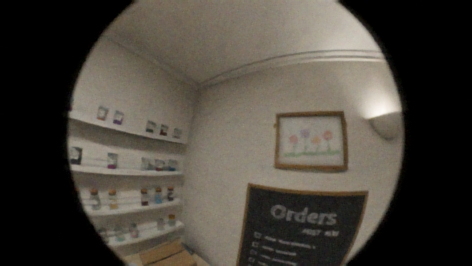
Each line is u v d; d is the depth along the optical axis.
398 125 0.134
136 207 0.426
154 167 0.639
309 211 0.357
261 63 0.643
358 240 0.165
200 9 0.289
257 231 0.453
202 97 0.963
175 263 0.338
